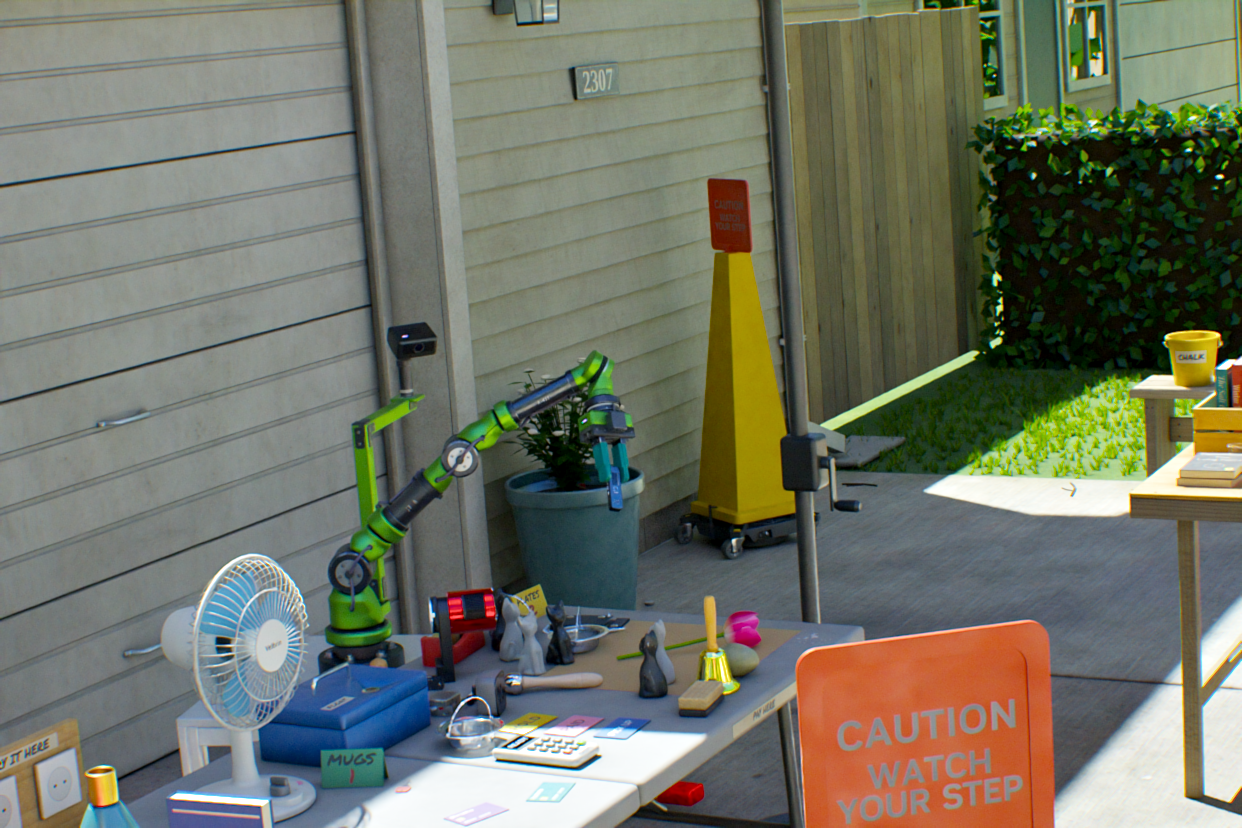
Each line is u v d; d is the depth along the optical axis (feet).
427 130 22.308
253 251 21.180
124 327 19.610
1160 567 24.141
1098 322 36.593
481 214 23.273
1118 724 19.195
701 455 26.663
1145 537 25.472
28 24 18.504
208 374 20.632
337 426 22.403
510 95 23.737
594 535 22.878
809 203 32.420
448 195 22.532
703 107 27.649
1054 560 24.783
